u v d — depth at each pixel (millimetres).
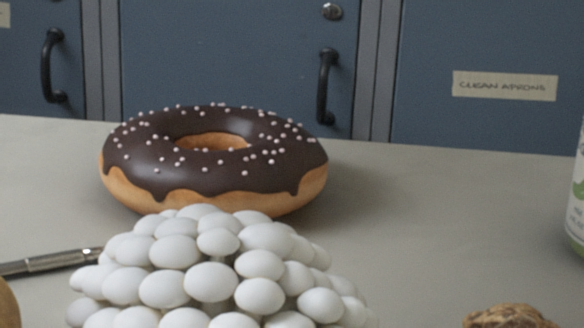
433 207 621
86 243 576
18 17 1471
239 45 1445
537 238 592
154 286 408
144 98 1498
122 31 1459
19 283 540
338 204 621
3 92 1524
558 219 612
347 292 432
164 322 403
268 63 1450
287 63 1447
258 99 1475
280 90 1465
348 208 617
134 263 427
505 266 566
